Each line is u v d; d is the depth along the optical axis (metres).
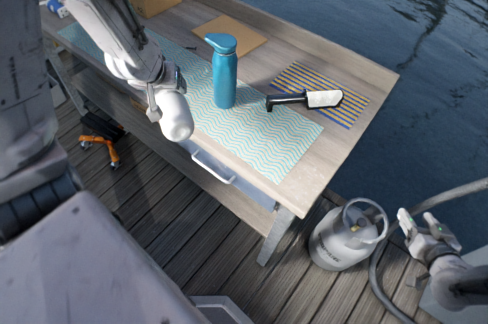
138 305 0.169
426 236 0.539
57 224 0.196
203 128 0.876
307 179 0.786
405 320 1.278
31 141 0.217
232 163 0.812
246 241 1.531
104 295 0.171
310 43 1.067
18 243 0.187
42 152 0.230
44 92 0.234
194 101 0.939
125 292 0.173
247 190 0.920
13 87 0.197
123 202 1.638
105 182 1.707
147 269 0.183
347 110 0.932
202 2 1.288
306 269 1.456
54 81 1.990
